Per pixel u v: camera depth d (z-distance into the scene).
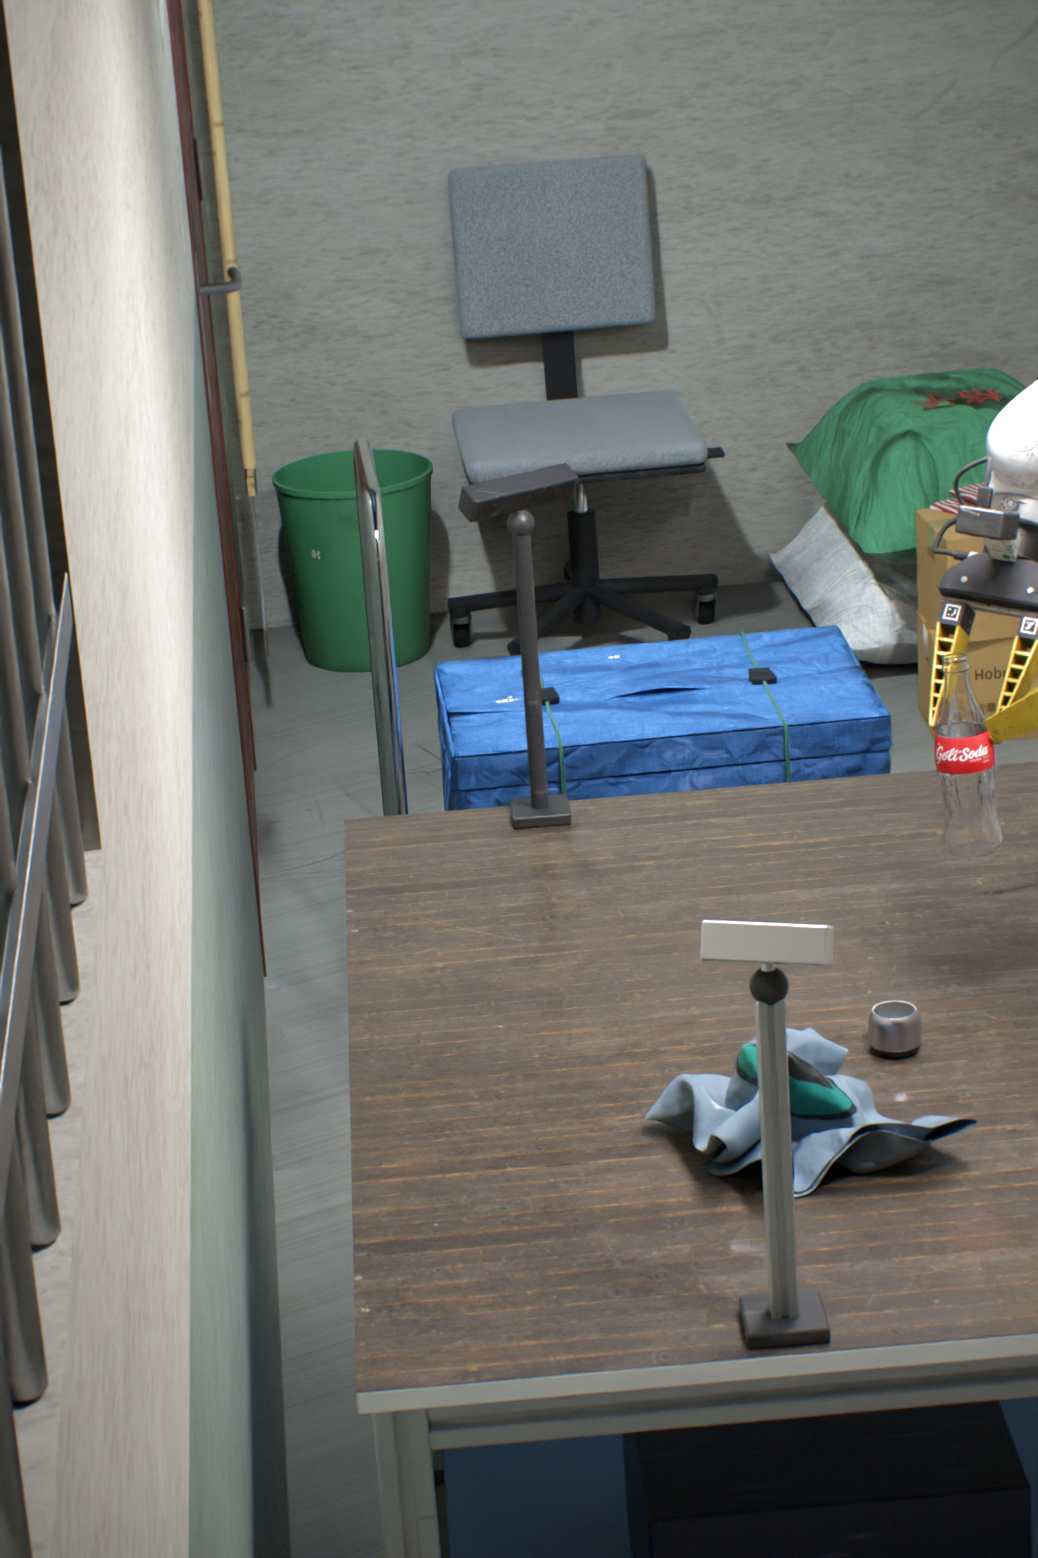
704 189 6.549
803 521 6.786
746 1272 2.573
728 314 6.634
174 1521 1.653
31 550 1.455
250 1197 3.394
